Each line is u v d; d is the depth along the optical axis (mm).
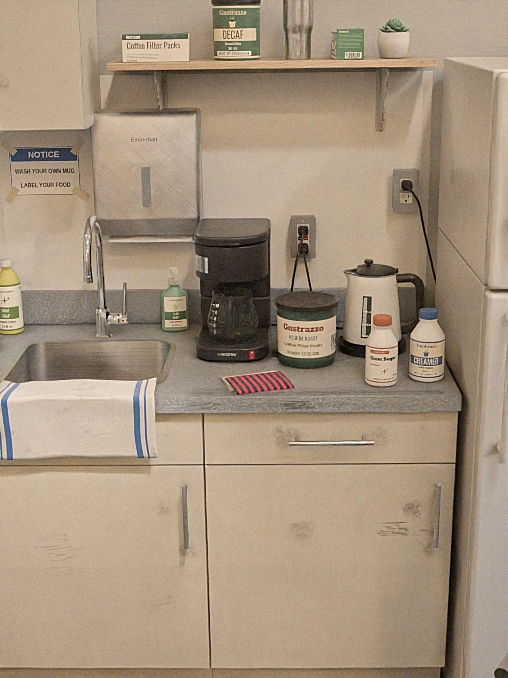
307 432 2495
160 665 2696
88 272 2661
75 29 2537
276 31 2807
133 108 2855
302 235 2851
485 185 2240
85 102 2626
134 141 2767
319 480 2532
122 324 2900
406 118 2868
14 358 2737
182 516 2566
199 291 3003
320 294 2702
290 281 3011
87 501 2557
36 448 2476
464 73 2467
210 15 2796
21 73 2570
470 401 2435
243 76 2840
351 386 2505
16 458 2480
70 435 2469
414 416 2479
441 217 2834
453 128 2629
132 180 2799
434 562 2595
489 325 2243
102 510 2564
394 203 2888
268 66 2637
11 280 2906
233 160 2909
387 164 2906
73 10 2523
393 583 2614
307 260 2992
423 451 2506
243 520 2567
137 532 2581
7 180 2934
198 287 3020
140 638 2672
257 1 2654
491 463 2337
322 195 2935
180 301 2930
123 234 2880
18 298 2931
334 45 2680
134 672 2779
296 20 2641
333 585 2618
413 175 2864
